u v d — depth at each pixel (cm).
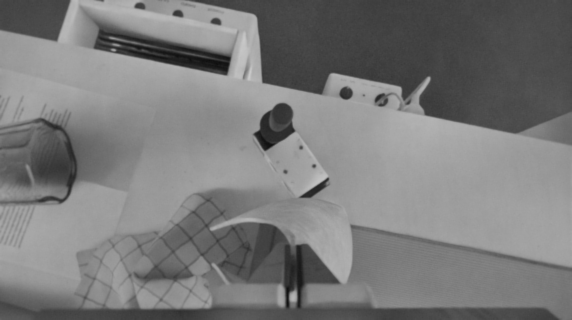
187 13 74.5
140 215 35.1
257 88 37.8
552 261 36.2
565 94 126.8
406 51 126.7
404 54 126.5
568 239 36.6
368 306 9.1
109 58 37.6
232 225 33.8
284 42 125.1
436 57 126.8
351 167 36.9
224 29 65.1
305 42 125.5
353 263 34.8
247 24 74.7
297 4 127.8
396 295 34.5
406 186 36.8
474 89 125.5
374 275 34.7
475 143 37.9
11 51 37.2
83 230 34.5
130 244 32.7
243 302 9.2
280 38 125.3
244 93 37.6
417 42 127.5
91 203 35.0
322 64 124.4
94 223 34.7
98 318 8.0
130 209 35.1
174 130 36.6
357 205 36.2
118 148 36.0
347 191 36.4
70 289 33.7
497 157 37.8
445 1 130.7
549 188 37.5
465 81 125.8
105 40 73.6
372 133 37.6
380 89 96.6
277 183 36.2
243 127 37.0
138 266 29.8
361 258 34.9
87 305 32.9
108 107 36.6
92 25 70.2
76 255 33.1
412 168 37.1
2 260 33.8
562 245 36.5
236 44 64.8
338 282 11.1
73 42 65.6
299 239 18.6
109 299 33.3
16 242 34.1
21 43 37.4
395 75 125.0
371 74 124.6
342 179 36.6
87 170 35.5
